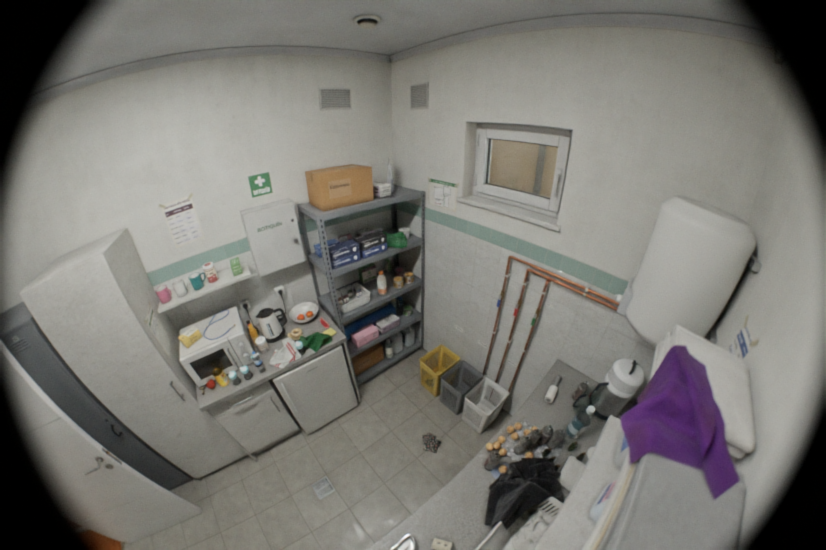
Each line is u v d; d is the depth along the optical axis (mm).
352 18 972
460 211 1838
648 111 761
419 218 2208
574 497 535
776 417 187
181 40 709
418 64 1578
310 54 1351
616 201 1033
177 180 1164
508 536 738
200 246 1411
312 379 1739
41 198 561
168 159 1078
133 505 770
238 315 1566
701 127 614
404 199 1916
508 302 1786
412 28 1152
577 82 938
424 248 2276
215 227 1442
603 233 1138
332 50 1408
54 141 527
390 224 2468
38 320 483
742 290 514
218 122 1197
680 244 607
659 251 700
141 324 926
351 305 2022
